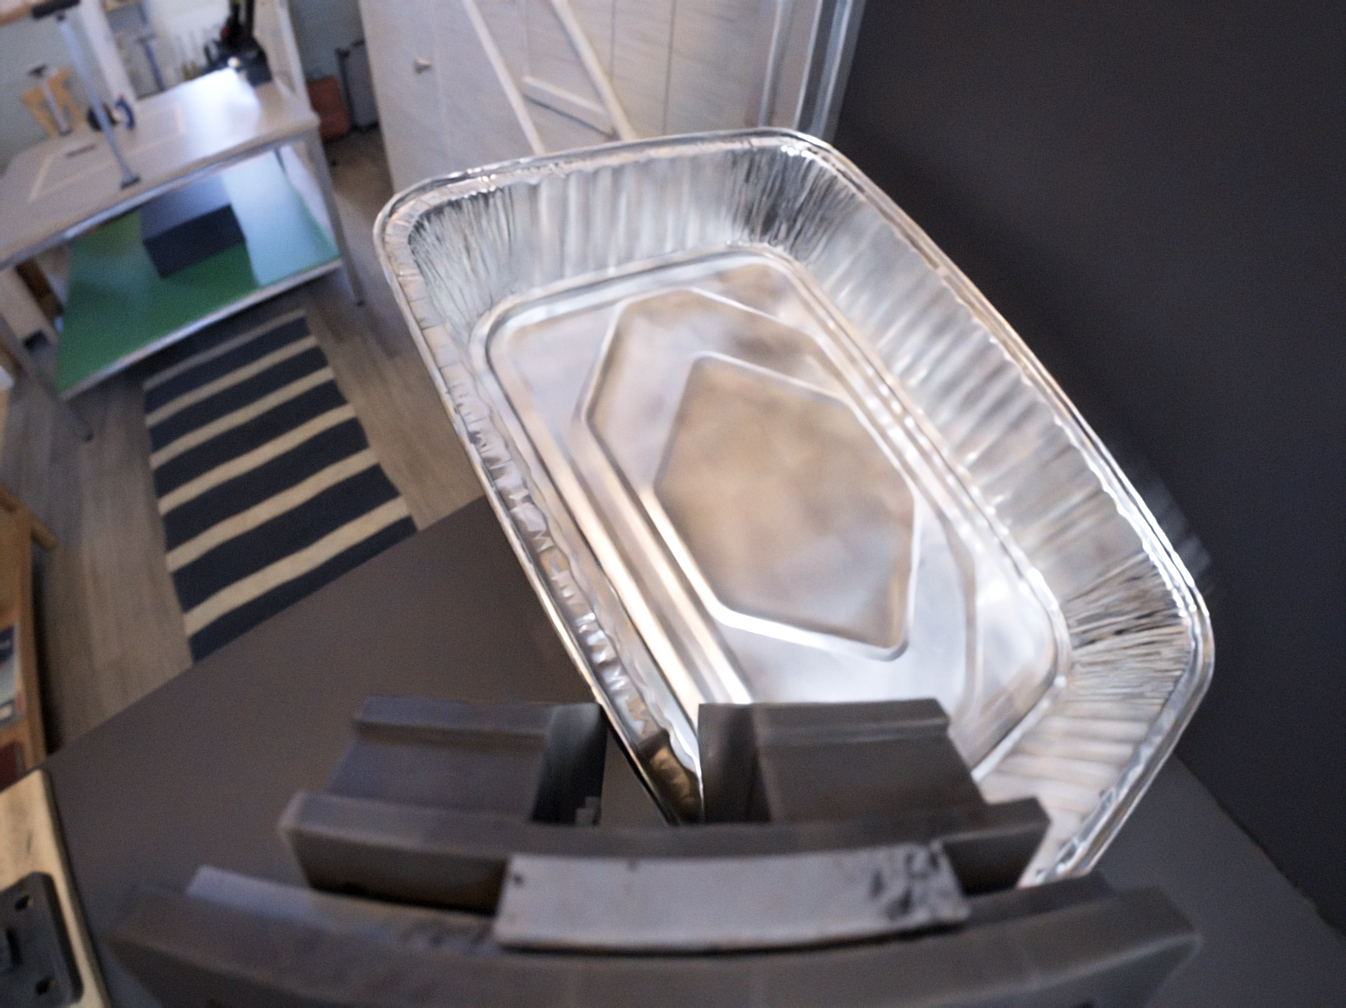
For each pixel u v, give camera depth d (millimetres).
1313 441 178
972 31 214
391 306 1992
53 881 206
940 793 59
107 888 220
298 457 1555
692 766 150
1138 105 178
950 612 232
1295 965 211
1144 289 217
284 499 1468
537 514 161
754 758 69
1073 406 226
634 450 236
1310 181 139
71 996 172
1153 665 198
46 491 1420
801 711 71
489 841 50
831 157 278
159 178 1235
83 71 936
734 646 209
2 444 1520
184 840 244
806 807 58
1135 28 160
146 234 1616
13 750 811
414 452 1595
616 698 143
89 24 1817
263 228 1928
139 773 260
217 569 1326
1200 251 188
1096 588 227
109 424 1600
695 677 200
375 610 338
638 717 143
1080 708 208
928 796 58
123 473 1485
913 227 259
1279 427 189
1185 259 195
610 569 212
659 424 243
